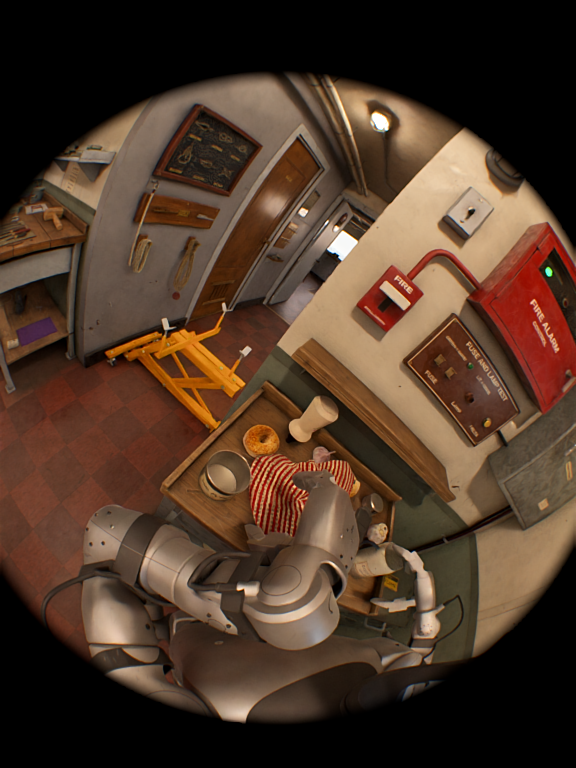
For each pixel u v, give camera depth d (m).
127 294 1.167
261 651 0.137
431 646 0.185
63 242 0.603
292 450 0.637
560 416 0.305
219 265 1.836
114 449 1.083
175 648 0.158
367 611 0.404
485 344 0.402
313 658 0.127
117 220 0.711
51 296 1.094
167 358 1.707
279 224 1.964
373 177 1.569
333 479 0.244
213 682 0.083
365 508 0.488
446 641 0.346
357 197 2.133
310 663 0.119
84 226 0.654
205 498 0.424
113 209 0.642
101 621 0.085
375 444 0.647
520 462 0.378
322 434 0.691
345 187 2.099
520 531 0.452
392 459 0.647
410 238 0.373
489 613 0.311
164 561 0.135
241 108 0.518
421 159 0.755
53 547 0.579
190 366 1.796
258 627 0.096
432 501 0.662
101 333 1.192
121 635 0.083
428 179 0.279
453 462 0.568
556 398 0.286
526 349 0.296
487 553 0.523
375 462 0.682
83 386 1.156
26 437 0.760
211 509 0.416
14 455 0.662
